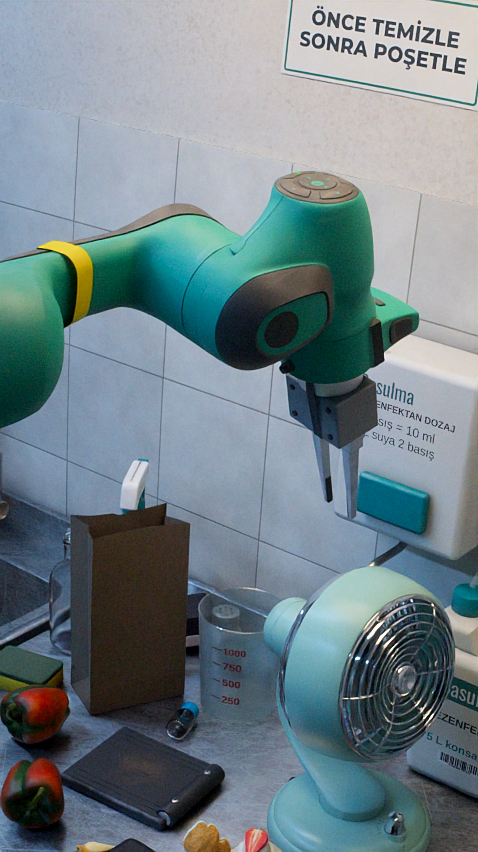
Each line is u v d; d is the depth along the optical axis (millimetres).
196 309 968
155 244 998
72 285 948
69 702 1664
